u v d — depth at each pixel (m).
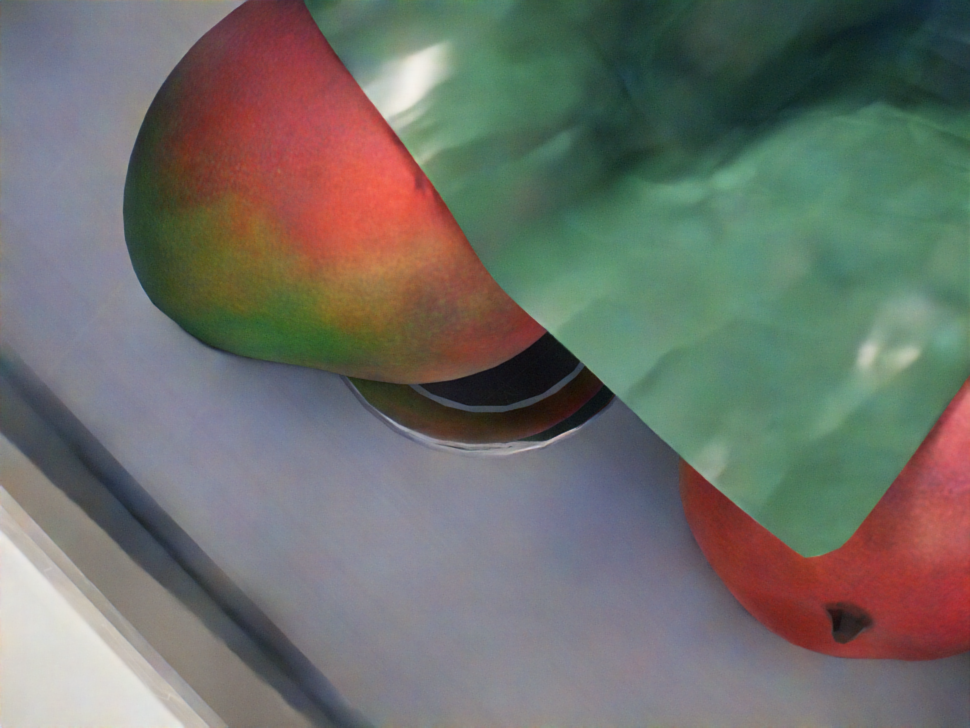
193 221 0.458
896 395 0.421
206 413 0.515
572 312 0.422
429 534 0.507
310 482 0.510
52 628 0.323
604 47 0.455
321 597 0.504
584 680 0.498
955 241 0.445
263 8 0.469
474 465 0.511
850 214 0.449
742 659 0.498
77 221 0.527
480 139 0.429
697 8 0.480
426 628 0.501
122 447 0.513
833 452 0.415
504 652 0.500
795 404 0.421
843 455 0.415
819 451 0.416
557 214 0.436
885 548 0.418
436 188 0.425
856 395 0.422
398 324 0.441
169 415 0.515
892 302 0.433
